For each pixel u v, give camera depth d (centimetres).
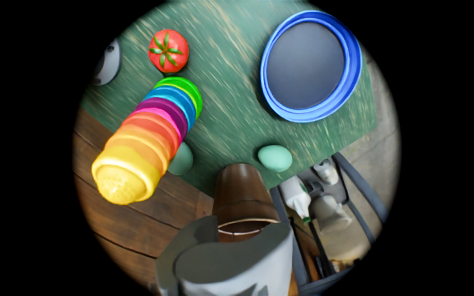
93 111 24.9
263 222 34.4
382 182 151.5
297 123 30.8
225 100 26.6
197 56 21.8
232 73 23.9
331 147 35.8
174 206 63.1
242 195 27.4
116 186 9.2
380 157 122.7
